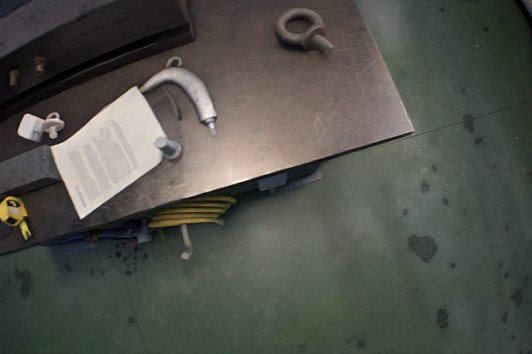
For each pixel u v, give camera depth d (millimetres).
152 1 386
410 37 1303
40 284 1135
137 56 499
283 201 1185
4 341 1082
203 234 1168
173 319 1113
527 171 1186
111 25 400
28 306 1116
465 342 1067
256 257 1151
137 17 406
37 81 444
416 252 1141
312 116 488
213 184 472
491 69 1275
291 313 1112
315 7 524
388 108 488
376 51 507
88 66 481
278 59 506
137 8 388
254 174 473
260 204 1184
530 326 1060
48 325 1103
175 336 1101
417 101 1247
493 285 1105
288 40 484
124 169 478
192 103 479
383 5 1335
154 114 493
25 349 1078
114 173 477
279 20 497
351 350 1081
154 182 474
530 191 1170
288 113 489
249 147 481
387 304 1109
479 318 1083
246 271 1142
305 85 497
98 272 1145
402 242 1149
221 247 1159
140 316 1115
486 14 1334
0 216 418
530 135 1215
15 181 433
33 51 374
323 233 1162
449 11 1333
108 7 363
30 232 462
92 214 467
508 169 1189
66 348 1086
